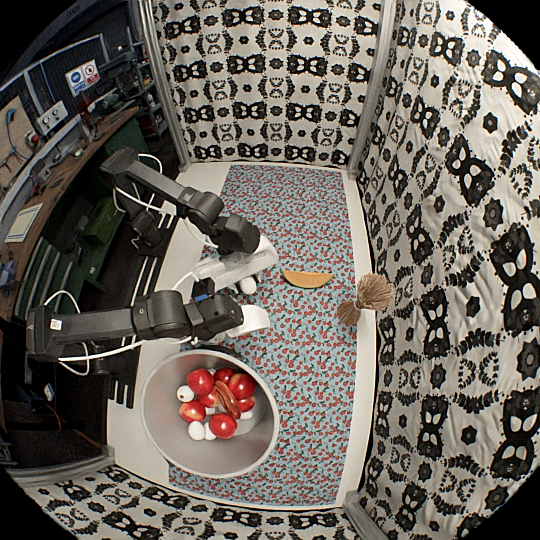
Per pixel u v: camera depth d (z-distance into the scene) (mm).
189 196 381
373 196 752
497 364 159
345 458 439
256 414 517
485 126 159
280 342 618
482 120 160
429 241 395
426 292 390
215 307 308
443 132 291
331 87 594
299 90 634
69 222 1485
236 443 419
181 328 274
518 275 150
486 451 93
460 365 245
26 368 735
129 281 715
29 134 624
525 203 123
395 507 192
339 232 789
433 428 242
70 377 1083
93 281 1271
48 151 929
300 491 388
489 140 164
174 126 759
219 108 725
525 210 125
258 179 925
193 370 490
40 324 193
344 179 930
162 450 280
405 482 226
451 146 275
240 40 439
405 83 363
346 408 518
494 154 165
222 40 435
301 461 445
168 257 754
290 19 347
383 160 623
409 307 456
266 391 345
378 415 471
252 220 818
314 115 734
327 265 728
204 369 477
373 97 567
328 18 318
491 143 162
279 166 968
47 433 735
